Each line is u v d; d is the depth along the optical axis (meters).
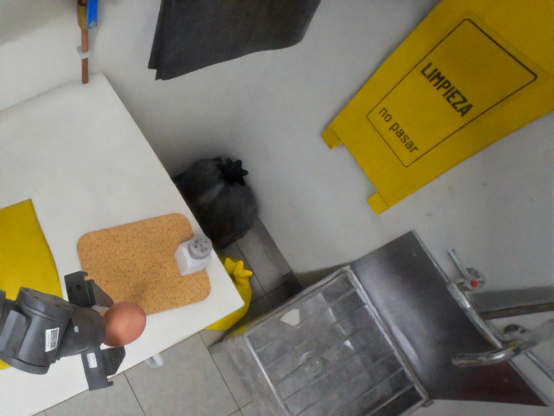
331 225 1.311
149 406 1.569
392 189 0.926
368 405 1.334
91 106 0.928
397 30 0.828
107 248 0.815
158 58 0.929
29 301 0.405
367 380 1.363
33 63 0.850
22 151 0.893
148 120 1.273
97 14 0.803
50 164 0.881
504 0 0.608
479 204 0.818
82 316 0.483
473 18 0.647
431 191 0.912
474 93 0.686
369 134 0.928
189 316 0.773
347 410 1.332
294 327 1.204
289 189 1.450
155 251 0.811
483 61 0.657
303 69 1.139
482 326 0.846
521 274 0.797
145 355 0.752
